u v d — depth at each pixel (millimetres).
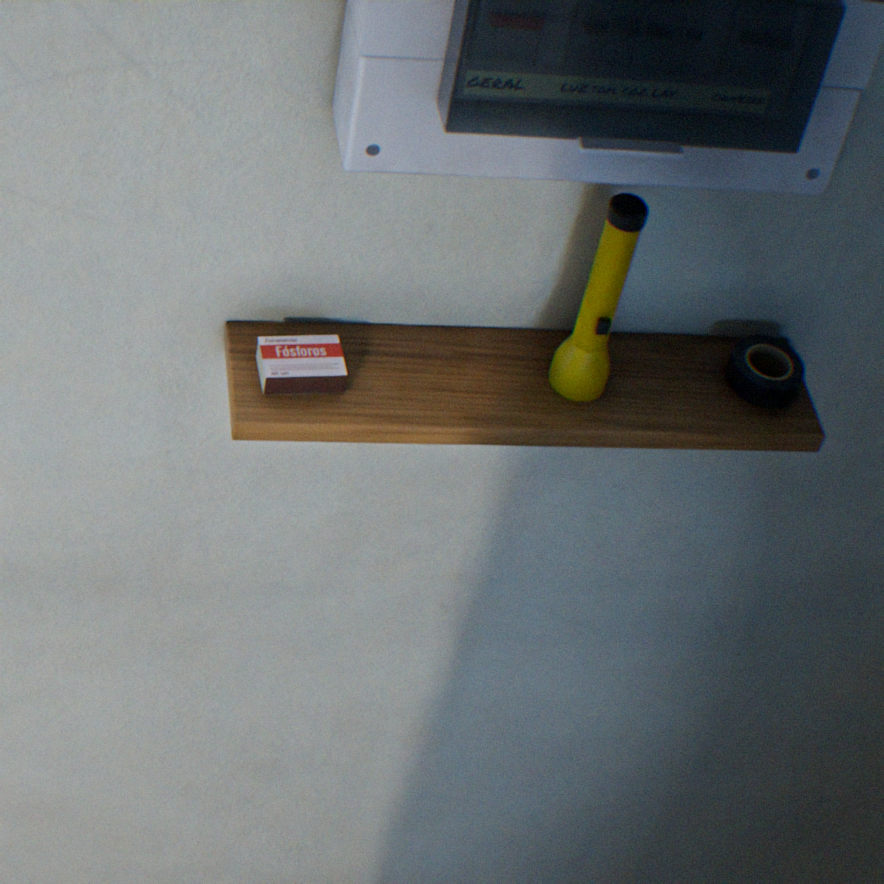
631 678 1395
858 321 1083
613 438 1040
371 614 1334
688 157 915
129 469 1216
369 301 1090
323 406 1051
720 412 1047
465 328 1099
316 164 1009
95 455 1206
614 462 1196
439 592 1312
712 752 1482
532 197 1020
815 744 1473
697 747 1476
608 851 1618
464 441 1046
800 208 1014
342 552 1278
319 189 1023
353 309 1095
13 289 1092
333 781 1520
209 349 1126
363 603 1324
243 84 968
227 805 1554
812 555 1269
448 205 1028
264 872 1649
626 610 1325
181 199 1033
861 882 1680
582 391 1047
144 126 993
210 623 1347
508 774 1509
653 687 1405
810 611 1323
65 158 1013
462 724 1449
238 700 1426
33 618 1349
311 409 1049
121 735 1470
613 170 925
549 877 1657
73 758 1500
